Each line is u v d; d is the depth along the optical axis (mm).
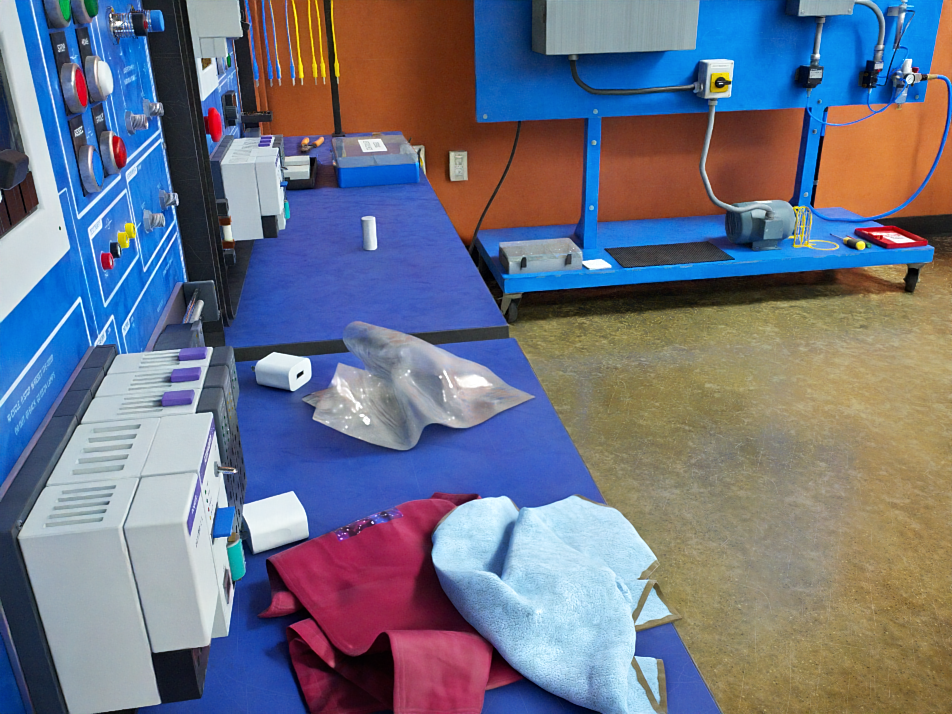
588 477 723
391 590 576
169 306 752
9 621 364
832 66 3115
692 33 2786
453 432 801
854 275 3487
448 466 746
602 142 3550
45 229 449
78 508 370
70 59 540
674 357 2776
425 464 750
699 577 1761
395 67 3301
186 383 483
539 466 742
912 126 3745
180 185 858
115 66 653
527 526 603
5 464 387
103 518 362
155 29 718
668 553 1836
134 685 390
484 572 547
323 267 1276
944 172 3859
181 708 503
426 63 3313
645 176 3639
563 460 750
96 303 549
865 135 3726
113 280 594
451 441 786
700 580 1752
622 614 534
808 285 3387
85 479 392
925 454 2189
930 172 3330
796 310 3140
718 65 2970
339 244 1386
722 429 2331
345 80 3290
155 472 396
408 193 1705
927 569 1770
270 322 1074
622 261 3088
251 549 637
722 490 2056
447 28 3275
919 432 2294
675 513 1972
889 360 2721
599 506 673
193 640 386
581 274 2990
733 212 3083
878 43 3053
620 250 3212
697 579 1756
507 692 508
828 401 2470
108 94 584
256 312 1108
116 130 639
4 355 396
